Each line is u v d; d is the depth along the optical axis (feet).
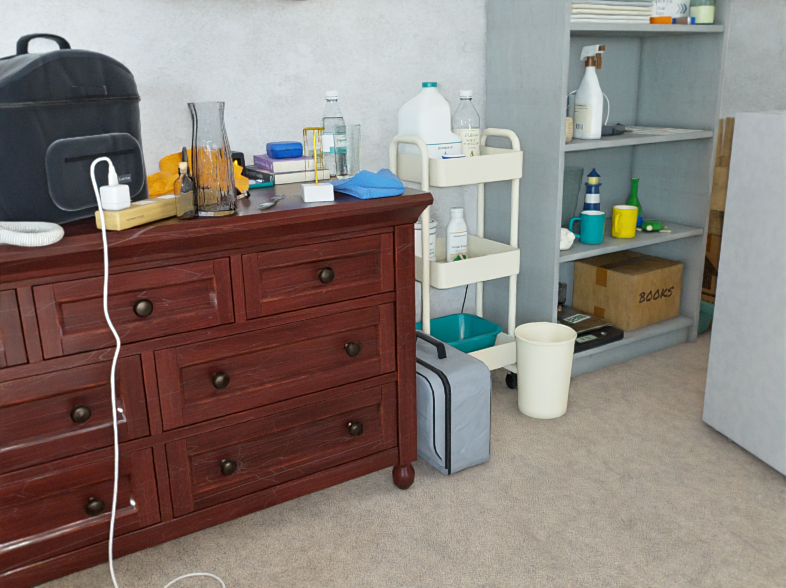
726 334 6.300
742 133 5.896
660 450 6.315
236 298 4.656
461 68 7.536
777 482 5.797
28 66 3.984
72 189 4.244
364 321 5.218
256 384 4.900
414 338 5.464
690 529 5.236
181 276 4.443
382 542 5.166
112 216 4.028
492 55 7.491
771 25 9.099
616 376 7.836
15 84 3.937
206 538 5.254
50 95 4.118
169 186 5.231
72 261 4.040
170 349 4.512
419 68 7.276
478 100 7.740
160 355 4.488
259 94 6.486
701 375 7.815
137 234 4.136
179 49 6.044
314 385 5.123
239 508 5.026
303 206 4.703
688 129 8.205
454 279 6.674
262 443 5.041
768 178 5.674
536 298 7.532
